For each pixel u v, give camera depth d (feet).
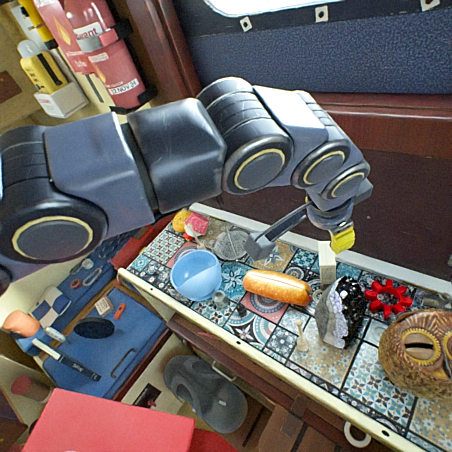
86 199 0.441
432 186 1.470
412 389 1.408
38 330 4.006
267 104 0.538
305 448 2.262
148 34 1.821
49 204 0.401
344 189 0.775
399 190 1.593
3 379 3.515
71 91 2.829
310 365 1.761
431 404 1.491
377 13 1.247
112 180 0.431
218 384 3.077
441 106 1.261
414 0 1.153
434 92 1.329
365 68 1.421
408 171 1.486
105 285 4.540
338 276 2.103
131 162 0.435
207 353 2.974
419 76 1.318
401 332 1.344
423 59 1.267
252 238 1.030
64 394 2.060
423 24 1.187
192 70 1.997
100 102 2.644
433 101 1.300
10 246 0.426
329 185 0.755
